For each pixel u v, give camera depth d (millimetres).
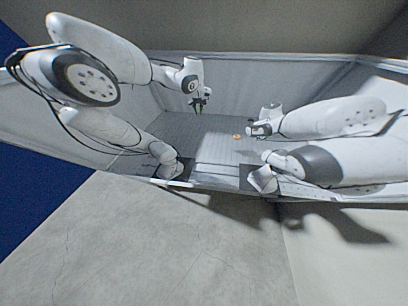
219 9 691
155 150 442
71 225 1276
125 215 1348
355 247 637
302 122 206
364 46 759
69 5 753
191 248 1144
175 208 1405
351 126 157
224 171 812
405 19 605
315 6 639
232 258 1094
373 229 582
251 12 686
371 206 604
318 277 798
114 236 1209
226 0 657
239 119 1308
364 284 579
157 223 1293
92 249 1135
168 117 1332
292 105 1127
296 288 950
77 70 168
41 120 495
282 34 755
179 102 1284
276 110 425
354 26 687
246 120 1293
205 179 766
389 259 518
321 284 771
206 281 992
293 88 979
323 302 741
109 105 228
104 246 1151
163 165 656
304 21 693
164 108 1389
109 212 1370
